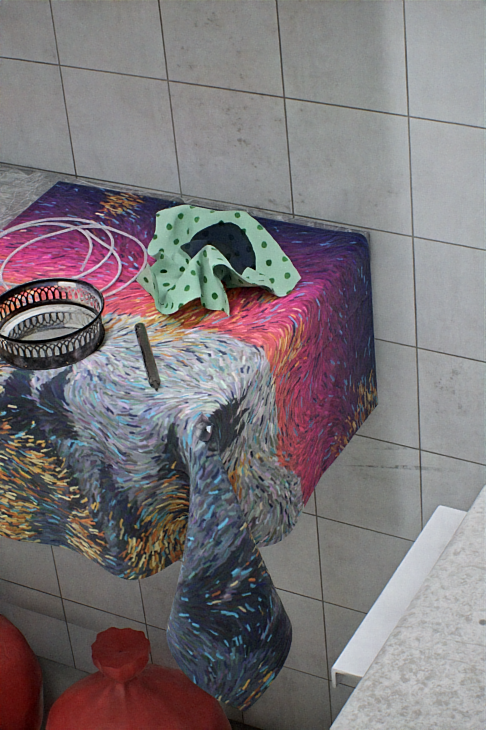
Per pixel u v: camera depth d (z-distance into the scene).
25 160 2.152
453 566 1.542
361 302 1.955
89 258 1.952
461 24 1.753
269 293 1.855
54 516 1.853
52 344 1.753
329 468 2.190
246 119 1.952
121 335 1.813
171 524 1.795
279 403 1.800
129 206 2.044
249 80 1.920
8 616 2.707
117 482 1.751
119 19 1.961
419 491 2.137
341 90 1.869
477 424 2.033
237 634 1.755
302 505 1.906
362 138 1.890
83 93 2.047
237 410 1.724
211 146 1.998
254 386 1.745
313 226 1.968
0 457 1.831
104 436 1.732
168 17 1.926
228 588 1.728
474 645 1.456
